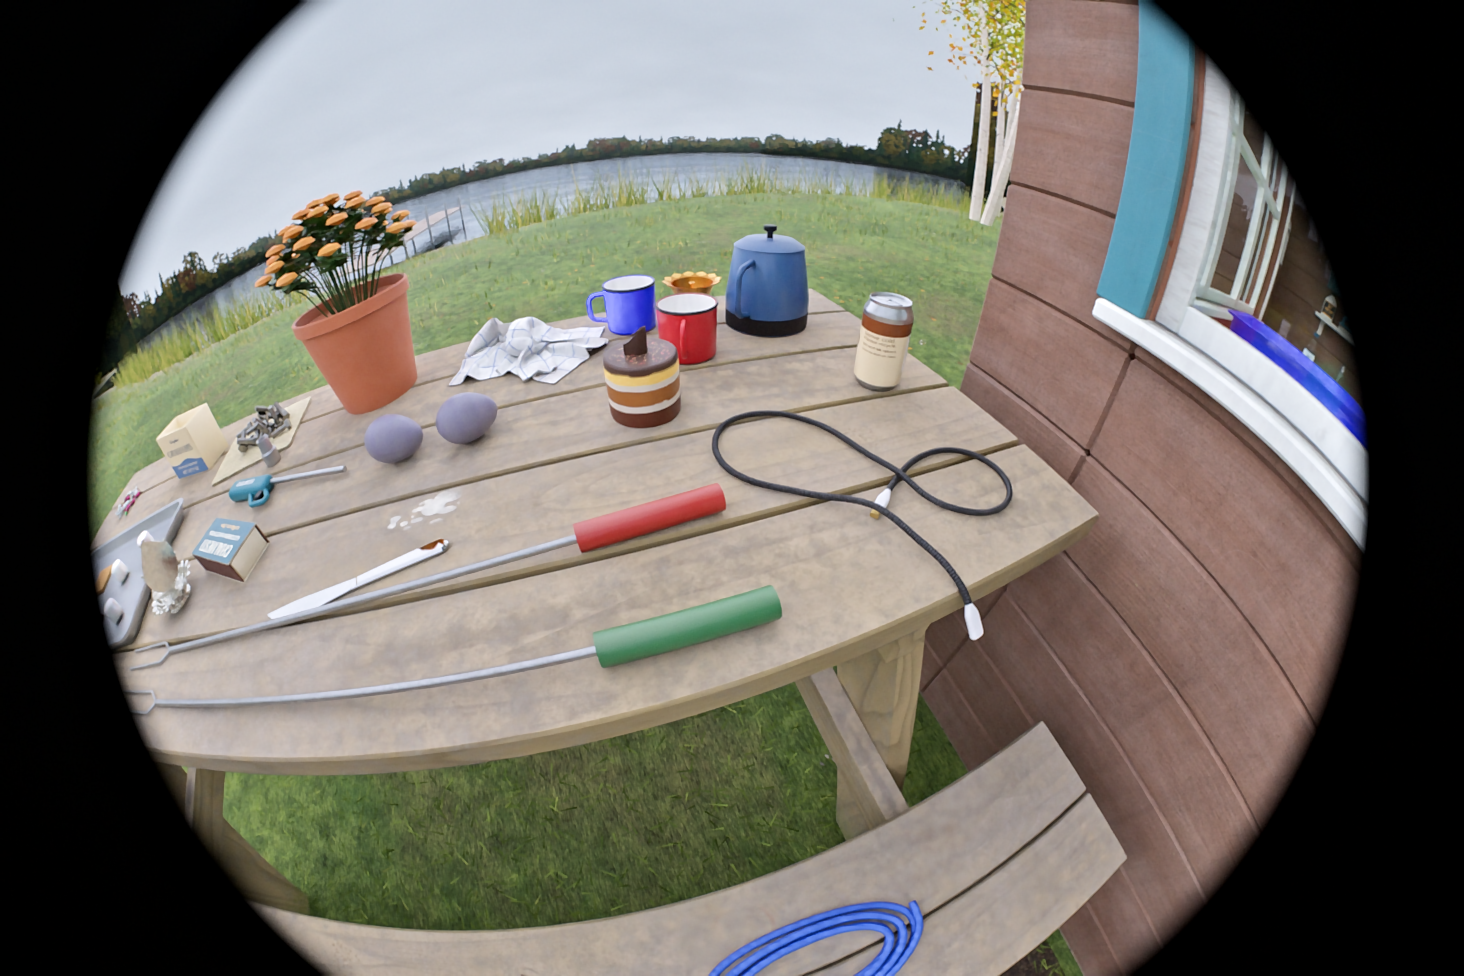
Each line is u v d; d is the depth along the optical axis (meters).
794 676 0.316
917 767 0.841
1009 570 0.362
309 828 0.568
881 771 0.519
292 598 0.305
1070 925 0.437
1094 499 0.486
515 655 0.296
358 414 0.556
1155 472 0.387
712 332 0.612
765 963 0.297
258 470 0.454
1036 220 0.456
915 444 0.493
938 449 0.474
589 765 0.855
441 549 0.362
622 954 0.309
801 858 0.706
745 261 0.643
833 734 0.593
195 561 0.312
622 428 0.511
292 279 0.352
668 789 0.825
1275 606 0.225
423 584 0.324
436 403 0.566
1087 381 0.462
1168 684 0.371
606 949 0.312
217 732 0.181
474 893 0.584
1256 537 0.255
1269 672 0.220
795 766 0.866
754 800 0.809
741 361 0.645
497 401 0.563
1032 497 0.426
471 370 0.605
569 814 0.763
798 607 0.335
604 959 0.301
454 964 0.253
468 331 2.669
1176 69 0.163
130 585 0.246
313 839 0.550
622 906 0.618
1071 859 0.340
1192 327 0.316
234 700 0.202
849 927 0.324
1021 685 0.656
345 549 0.359
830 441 0.494
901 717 0.501
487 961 0.270
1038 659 0.615
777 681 0.311
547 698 0.273
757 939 0.327
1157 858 0.310
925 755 0.861
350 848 0.573
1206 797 0.265
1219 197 0.225
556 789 0.803
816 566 0.365
